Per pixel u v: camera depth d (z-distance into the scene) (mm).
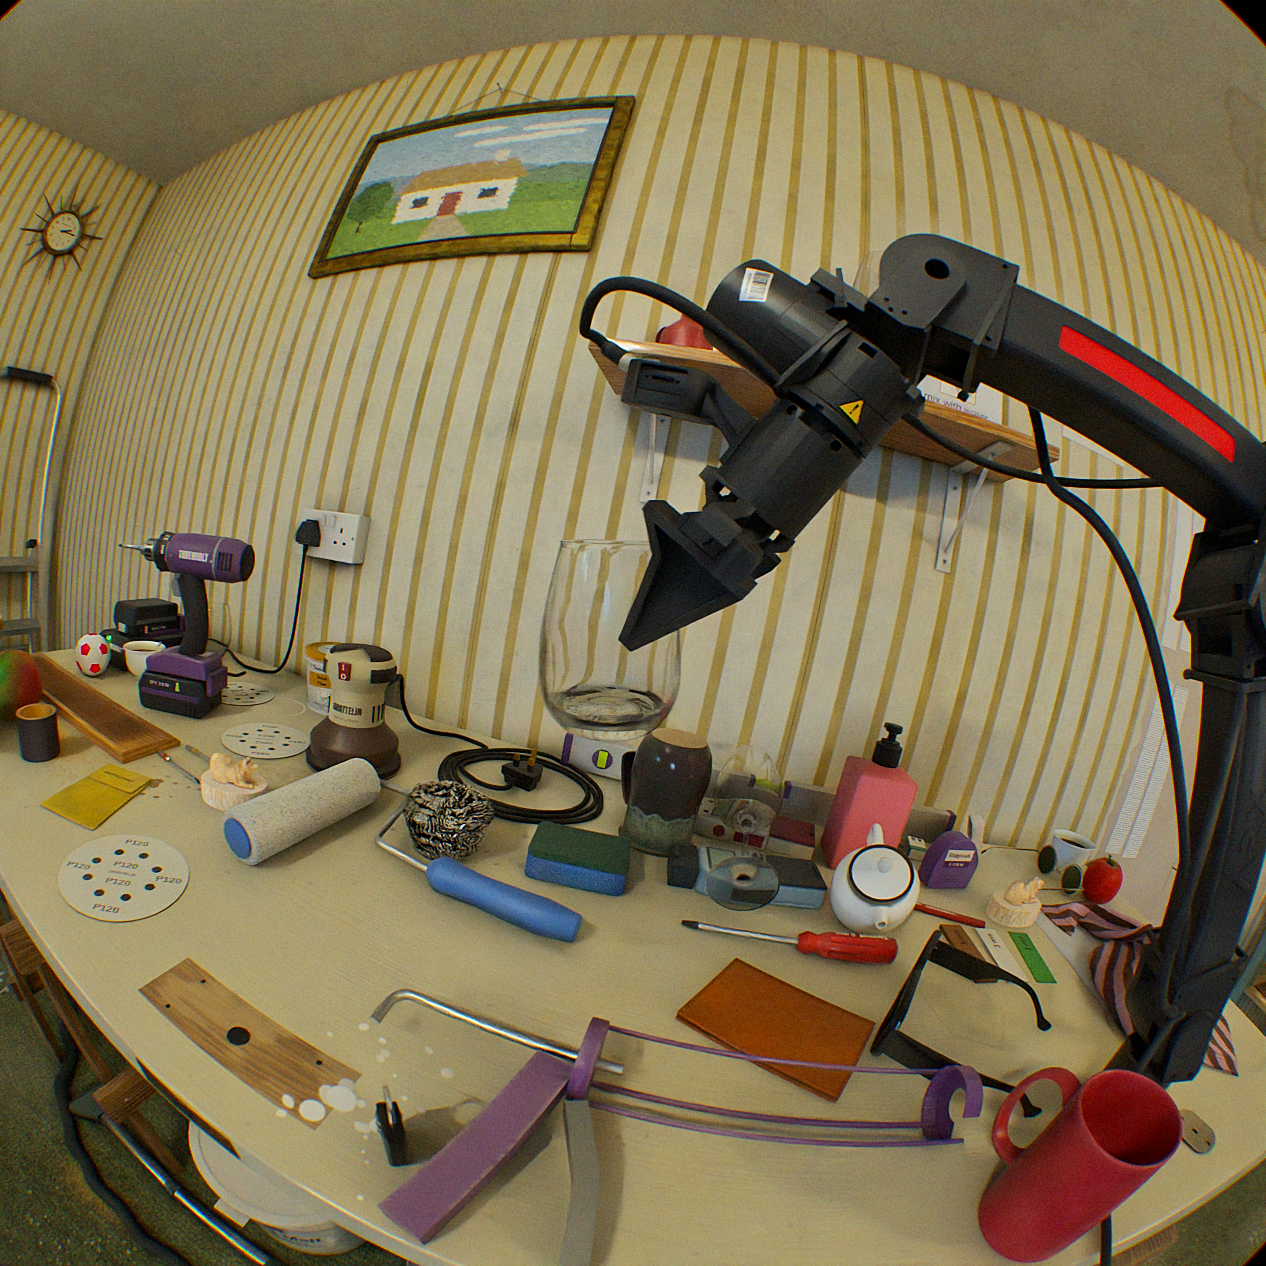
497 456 822
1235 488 136
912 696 730
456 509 844
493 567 839
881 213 652
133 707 545
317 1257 338
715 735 795
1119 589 635
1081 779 674
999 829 713
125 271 1051
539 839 483
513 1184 166
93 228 819
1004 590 685
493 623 848
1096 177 508
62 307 872
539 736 850
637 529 790
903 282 197
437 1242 121
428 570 863
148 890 271
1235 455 133
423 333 830
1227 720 155
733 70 653
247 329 917
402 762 655
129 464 1044
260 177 893
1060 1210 81
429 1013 275
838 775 763
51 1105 284
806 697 763
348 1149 158
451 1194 140
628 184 731
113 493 1071
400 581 876
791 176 674
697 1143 208
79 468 1126
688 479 768
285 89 734
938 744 727
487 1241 129
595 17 620
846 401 225
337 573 903
